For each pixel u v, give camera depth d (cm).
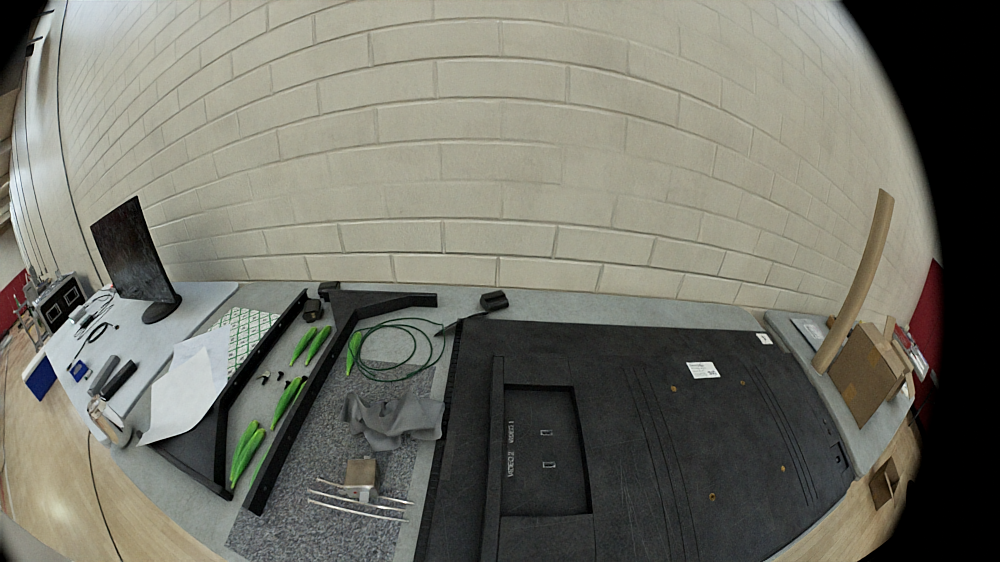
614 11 34.5
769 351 44.4
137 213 48.1
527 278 80.6
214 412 42.0
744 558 12.6
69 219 92.6
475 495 33.0
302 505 33.6
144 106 53.4
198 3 32.7
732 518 18.0
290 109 59.5
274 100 57.8
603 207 64.9
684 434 30.7
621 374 41.8
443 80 53.4
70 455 66.5
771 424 26.0
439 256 80.8
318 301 72.2
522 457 34.2
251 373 55.1
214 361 57.5
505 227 73.0
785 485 16.7
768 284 62.2
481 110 56.6
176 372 53.5
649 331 56.3
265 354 60.1
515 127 57.8
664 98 44.3
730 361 39.7
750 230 55.1
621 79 45.0
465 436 40.6
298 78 54.2
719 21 23.5
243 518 30.0
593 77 46.6
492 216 71.8
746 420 28.7
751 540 13.9
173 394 47.8
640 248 68.8
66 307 103.4
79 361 49.8
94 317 79.8
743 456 24.2
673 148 51.0
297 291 82.9
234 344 62.7
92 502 53.3
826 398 28.1
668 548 18.9
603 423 35.1
